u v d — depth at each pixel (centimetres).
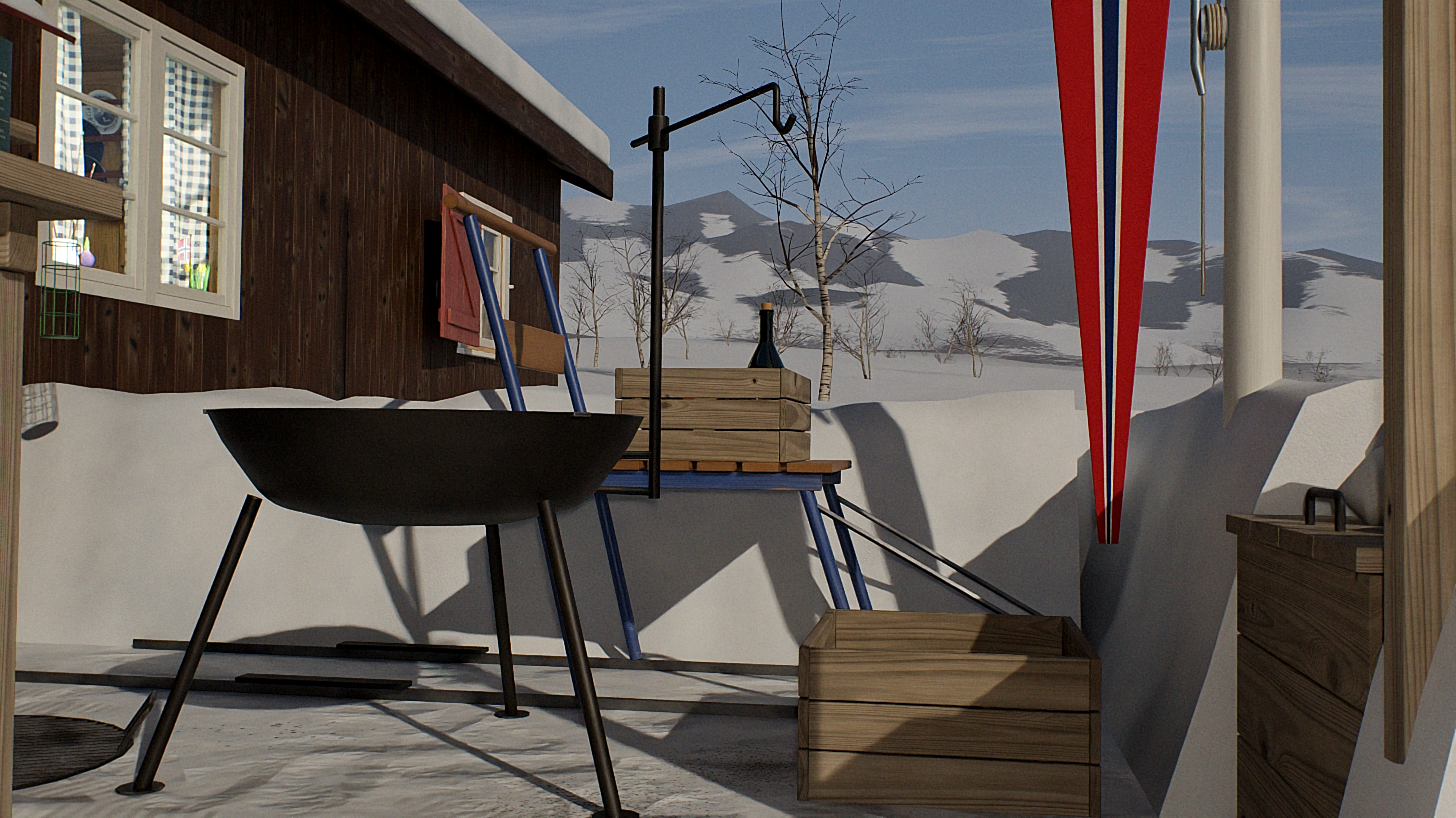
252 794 171.2
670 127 195.8
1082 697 165.6
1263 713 148.7
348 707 227.2
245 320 524.2
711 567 279.2
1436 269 98.9
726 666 264.9
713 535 281.4
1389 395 102.3
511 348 238.5
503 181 825.5
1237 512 177.0
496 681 253.4
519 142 856.1
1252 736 153.9
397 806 166.7
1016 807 166.6
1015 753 166.8
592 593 281.0
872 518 259.9
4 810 132.1
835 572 221.2
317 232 583.3
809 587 272.6
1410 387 99.0
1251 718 154.5
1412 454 98.9
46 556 301.6
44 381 407.9
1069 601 263.6
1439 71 99.3
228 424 168.6
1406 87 99.7
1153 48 204.3
